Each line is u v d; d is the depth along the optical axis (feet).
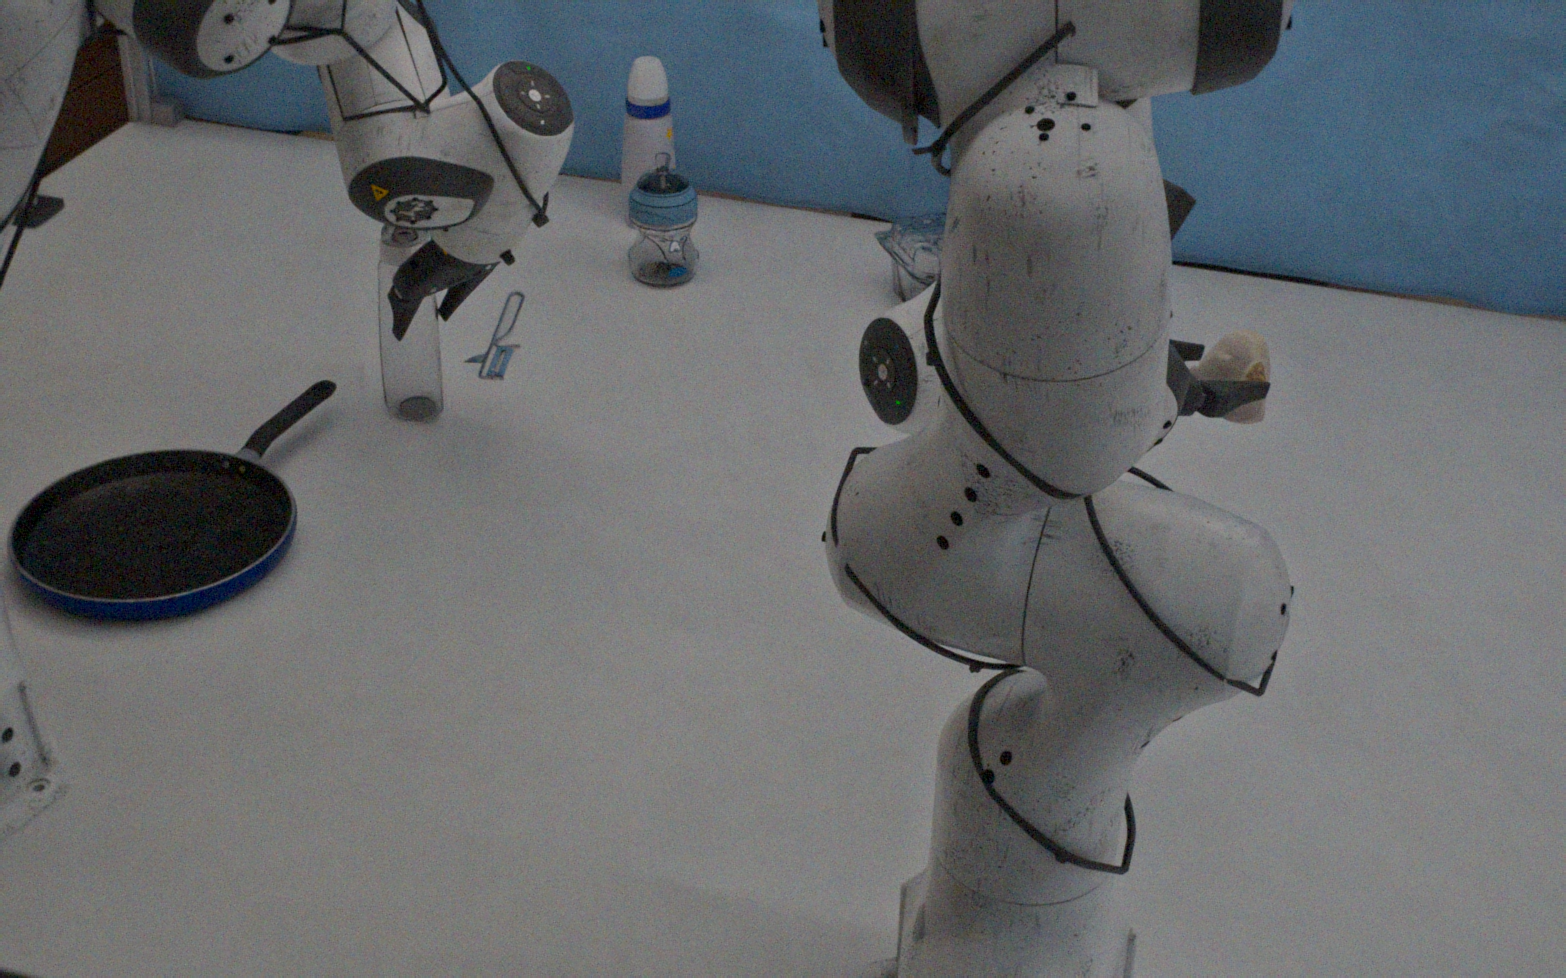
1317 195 7.257
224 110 8.419
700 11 7.608
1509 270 7.144
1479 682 5.432
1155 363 3.332
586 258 7.451
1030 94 3.152
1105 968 4.146
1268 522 6.062
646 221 7.125
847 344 6.938
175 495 6.027
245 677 5.363
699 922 4.641
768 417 6.524
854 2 3.162
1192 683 3.661
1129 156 3.100
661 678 5.388
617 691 5.339
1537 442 6.473
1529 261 7.112
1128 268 3.148
